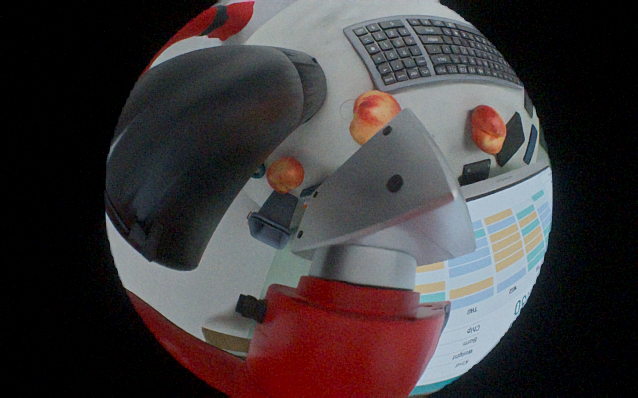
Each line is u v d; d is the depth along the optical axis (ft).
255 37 0.367
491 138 0.336
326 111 0.769
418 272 0.448
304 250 0.273
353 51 0.451
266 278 1.648
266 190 1.525
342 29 0.345
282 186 1.034
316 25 0.333
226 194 0.222
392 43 0.326
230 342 0.601
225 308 0.993
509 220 0.236
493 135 0.331
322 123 0.837
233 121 0.171
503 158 0.446
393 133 0.188
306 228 0.318
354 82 0.597
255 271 1.563
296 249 0.305
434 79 0.394
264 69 0.204
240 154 0.220
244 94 0.174
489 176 0.667
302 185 1.329
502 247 0.219
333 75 0.586
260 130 0.256
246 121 0.202
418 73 0.401
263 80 0.208
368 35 0.323
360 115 0.536
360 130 0.596
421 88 0.503
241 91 0.165
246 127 0.207
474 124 0.417
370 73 0.503
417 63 0.361
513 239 0.178
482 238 0.328
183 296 0.613
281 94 0.283
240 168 0.239
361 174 0.217
